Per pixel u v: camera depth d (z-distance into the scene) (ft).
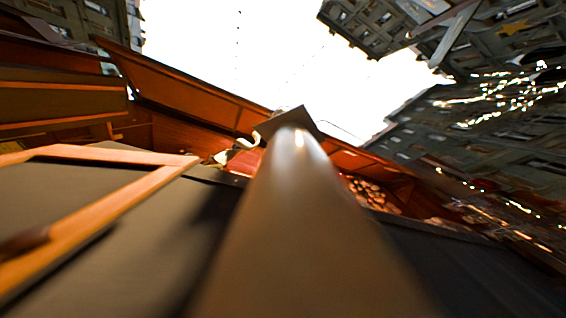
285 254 0.173
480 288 1.817
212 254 0.951
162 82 4.377
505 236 3.424
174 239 0.941
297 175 0.348
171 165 0.990
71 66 3.236
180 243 0.935
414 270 1.611
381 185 8.703
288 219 0.223
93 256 0.716
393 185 8.373
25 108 2.181
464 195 0.253
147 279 0.740
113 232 0.828
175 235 0.963
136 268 0.757
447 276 1.770
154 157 1.065
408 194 7.179
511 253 3.706
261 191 0.324
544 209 3.556
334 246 0.181
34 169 0.819
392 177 8.131
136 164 0.978
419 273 1.602
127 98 3.612
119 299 0.652
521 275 2.735
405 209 6.885
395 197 7.600
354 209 0.272
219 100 4.702
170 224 1.008
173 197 1.185
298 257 0.167
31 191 0.673
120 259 0.756
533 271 3.198
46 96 2.314
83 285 0.636
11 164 0.835
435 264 1.887
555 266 3.793
